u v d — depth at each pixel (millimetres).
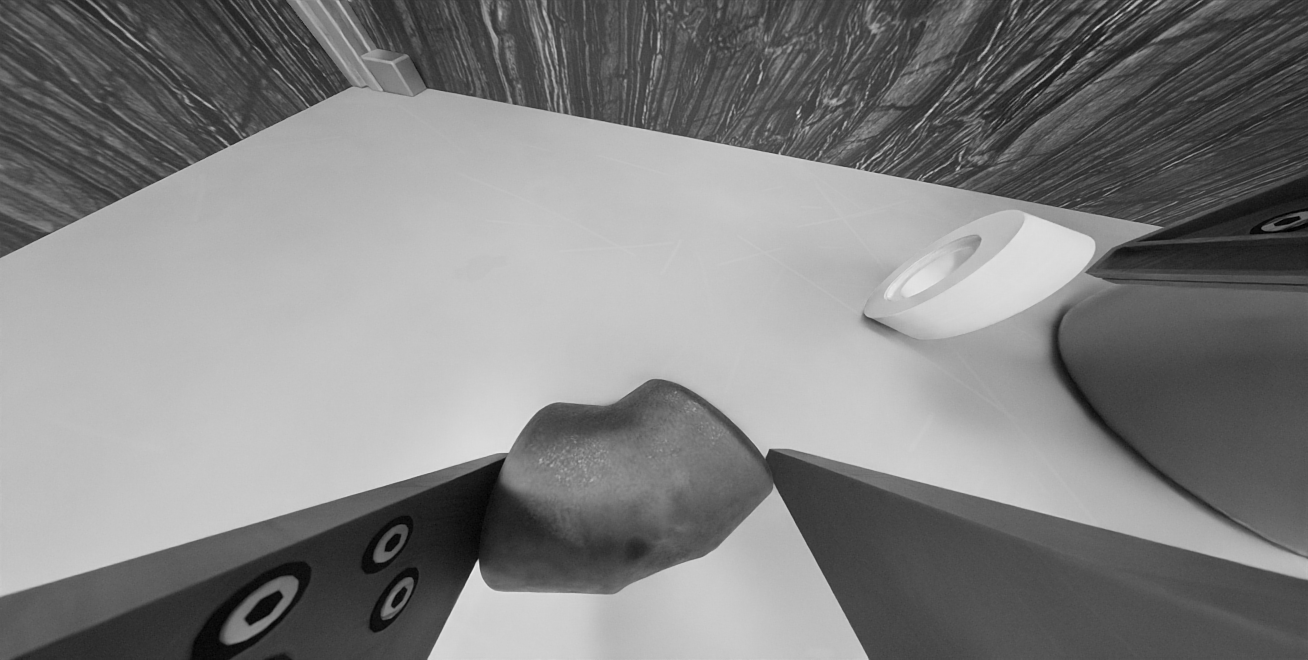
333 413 119
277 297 143
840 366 159
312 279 150
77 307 129
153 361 121
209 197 171
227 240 157
